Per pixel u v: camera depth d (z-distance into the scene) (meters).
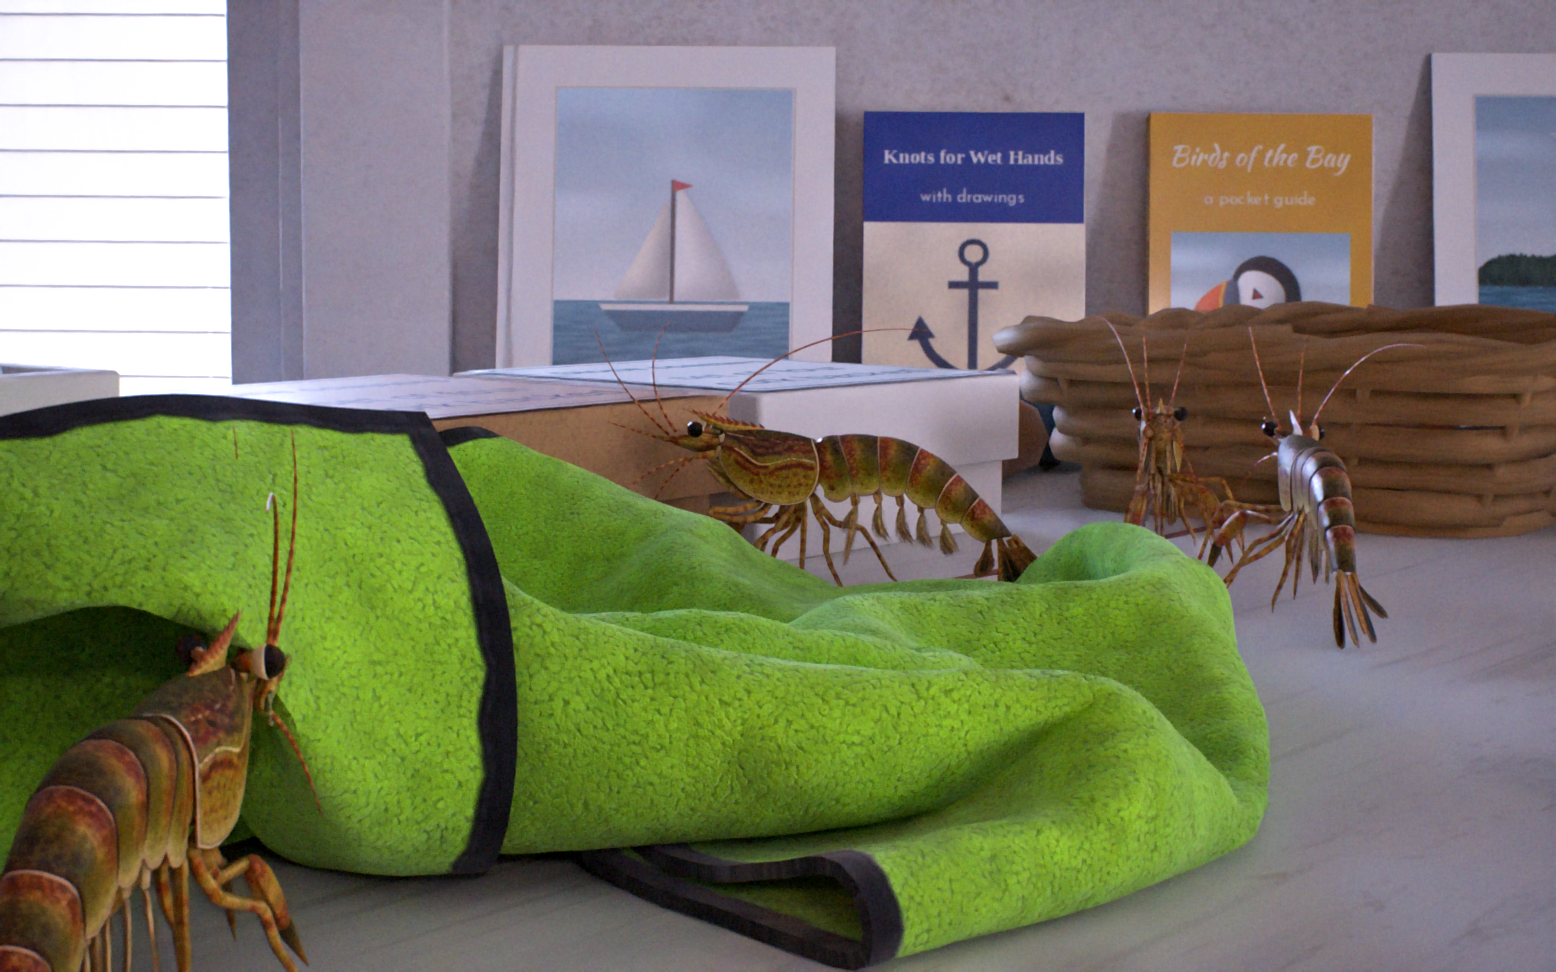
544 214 1.562
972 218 1.546
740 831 0.338
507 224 1.565
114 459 0.308
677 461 0.603
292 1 1.580
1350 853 0.366
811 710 0.332
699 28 1.571
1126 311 1.579
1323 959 0.314
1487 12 1.551
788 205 1.556
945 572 0.654
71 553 0.297
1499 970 0.310
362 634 0.318
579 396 0.632
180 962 0.258
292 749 0.310
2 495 0.300
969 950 0.316
